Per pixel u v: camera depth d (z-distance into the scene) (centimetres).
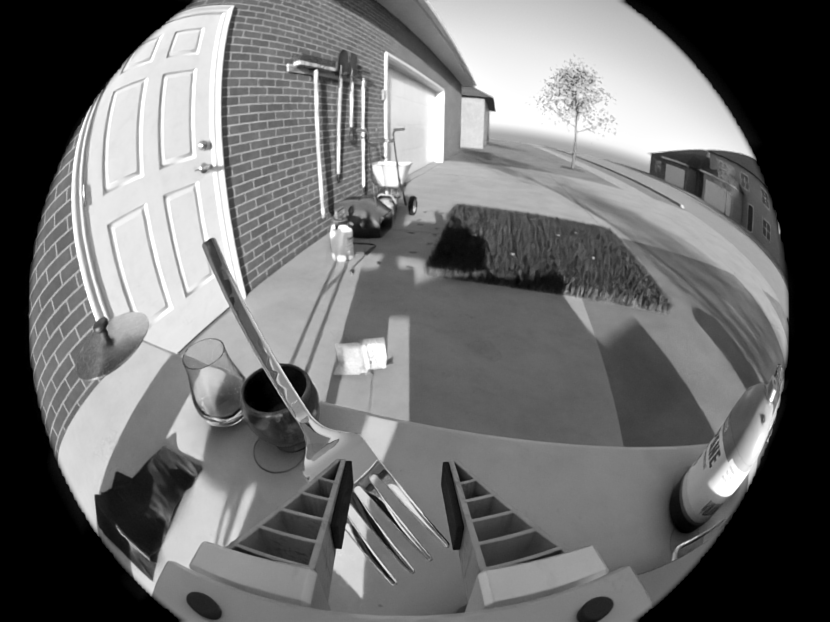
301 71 199.5
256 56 148.0
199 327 168.7
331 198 307.7
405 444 34.9
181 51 86.5
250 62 145.9
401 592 20.4
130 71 55.8
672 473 26.6
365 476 10.8
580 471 30.2
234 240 186.4
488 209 368.5
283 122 205.0
